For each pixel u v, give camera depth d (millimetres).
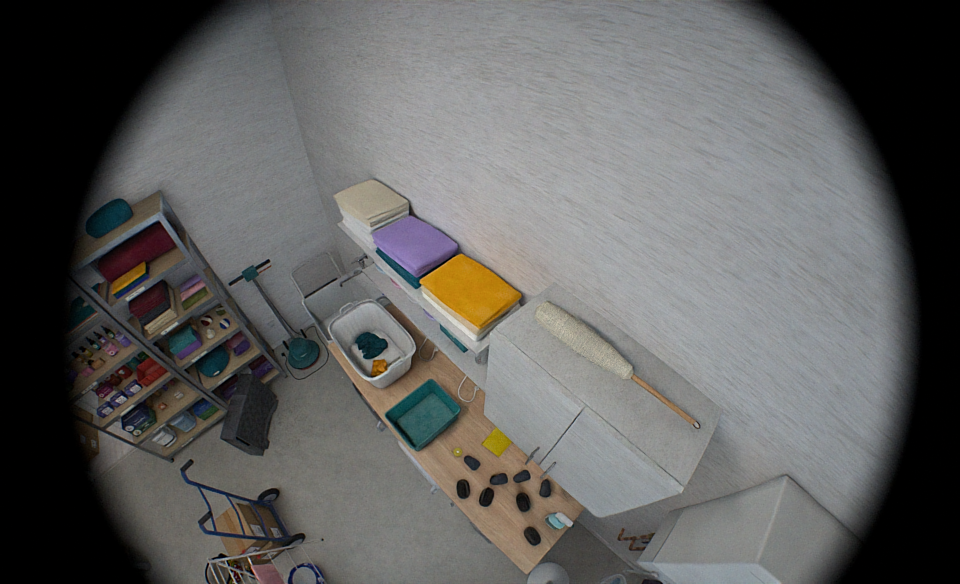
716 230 562
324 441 2563
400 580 1960
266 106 1717
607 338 910
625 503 887
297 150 2111
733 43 340
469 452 1753
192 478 2165
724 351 693
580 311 966
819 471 597
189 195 1672
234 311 2275
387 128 1201
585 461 924
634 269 780
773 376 612
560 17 503
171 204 1601
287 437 2541
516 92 704
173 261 1555
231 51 1314
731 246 554
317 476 2371
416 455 1721
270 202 2209
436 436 1789
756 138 407
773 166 411
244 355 2454
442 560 2079
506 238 1088
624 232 740
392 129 1181
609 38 474
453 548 2140
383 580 1946
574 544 2186
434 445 1764
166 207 1574
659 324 813
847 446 511
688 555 842
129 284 1370
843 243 378
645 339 880
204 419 2391
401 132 1150
